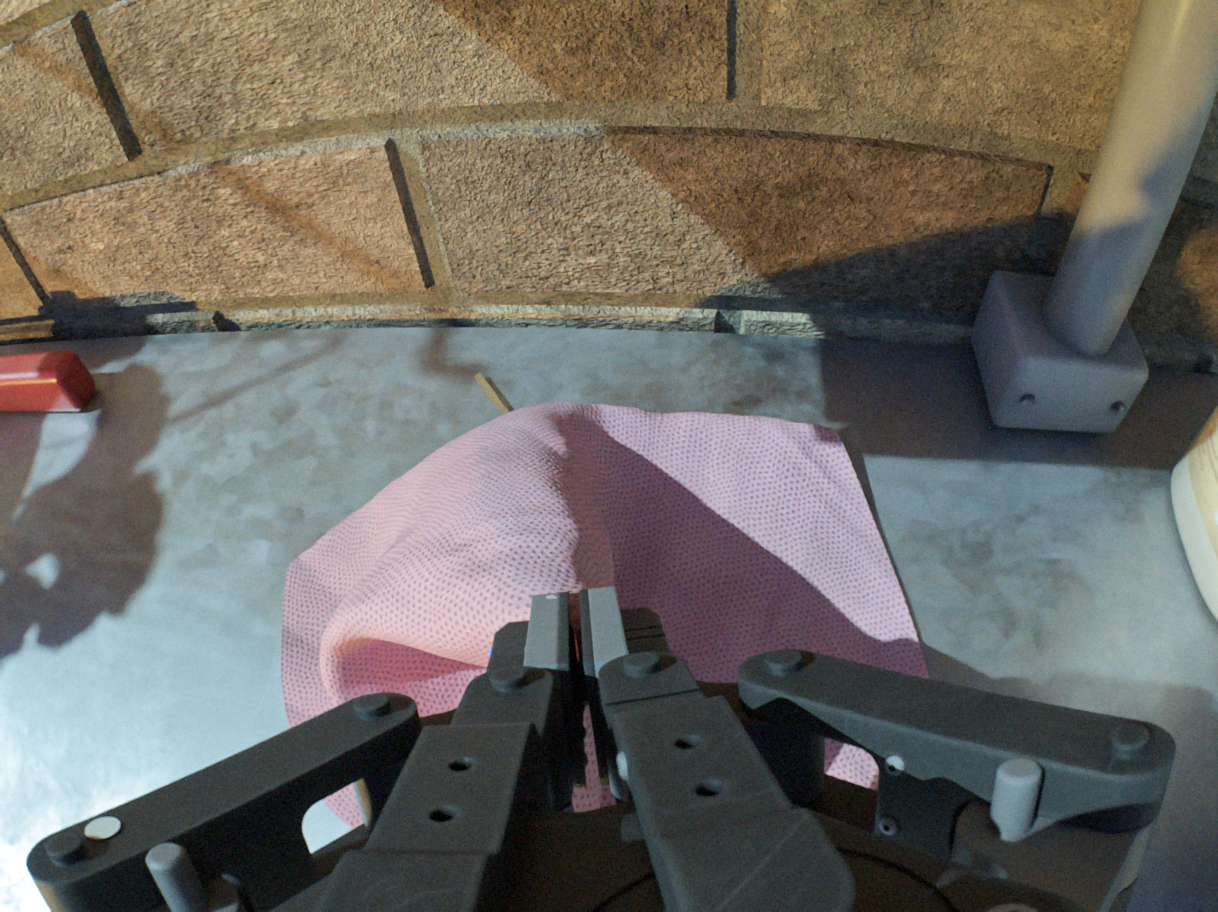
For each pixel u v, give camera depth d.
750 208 0.266
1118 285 0.208
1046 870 0.056
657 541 0.252
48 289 0.327
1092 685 0.210
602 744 0.112
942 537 0.249
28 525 0.278
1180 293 0.257
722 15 0.207
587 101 0.241
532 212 0.278
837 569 0.242
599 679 0.101
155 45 0.217
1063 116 0.210
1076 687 0.210
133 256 0.307
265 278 0.316
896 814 0.079
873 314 0.305
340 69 0.231
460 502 0.197
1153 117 0.160
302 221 0.288
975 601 0.234
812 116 0.235
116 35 0.211
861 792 0.095
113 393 0.321
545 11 0.211
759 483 0.259
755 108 0.236
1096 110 0.204
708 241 0.281
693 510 0.258
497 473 0.205
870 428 0.278
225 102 0.241
